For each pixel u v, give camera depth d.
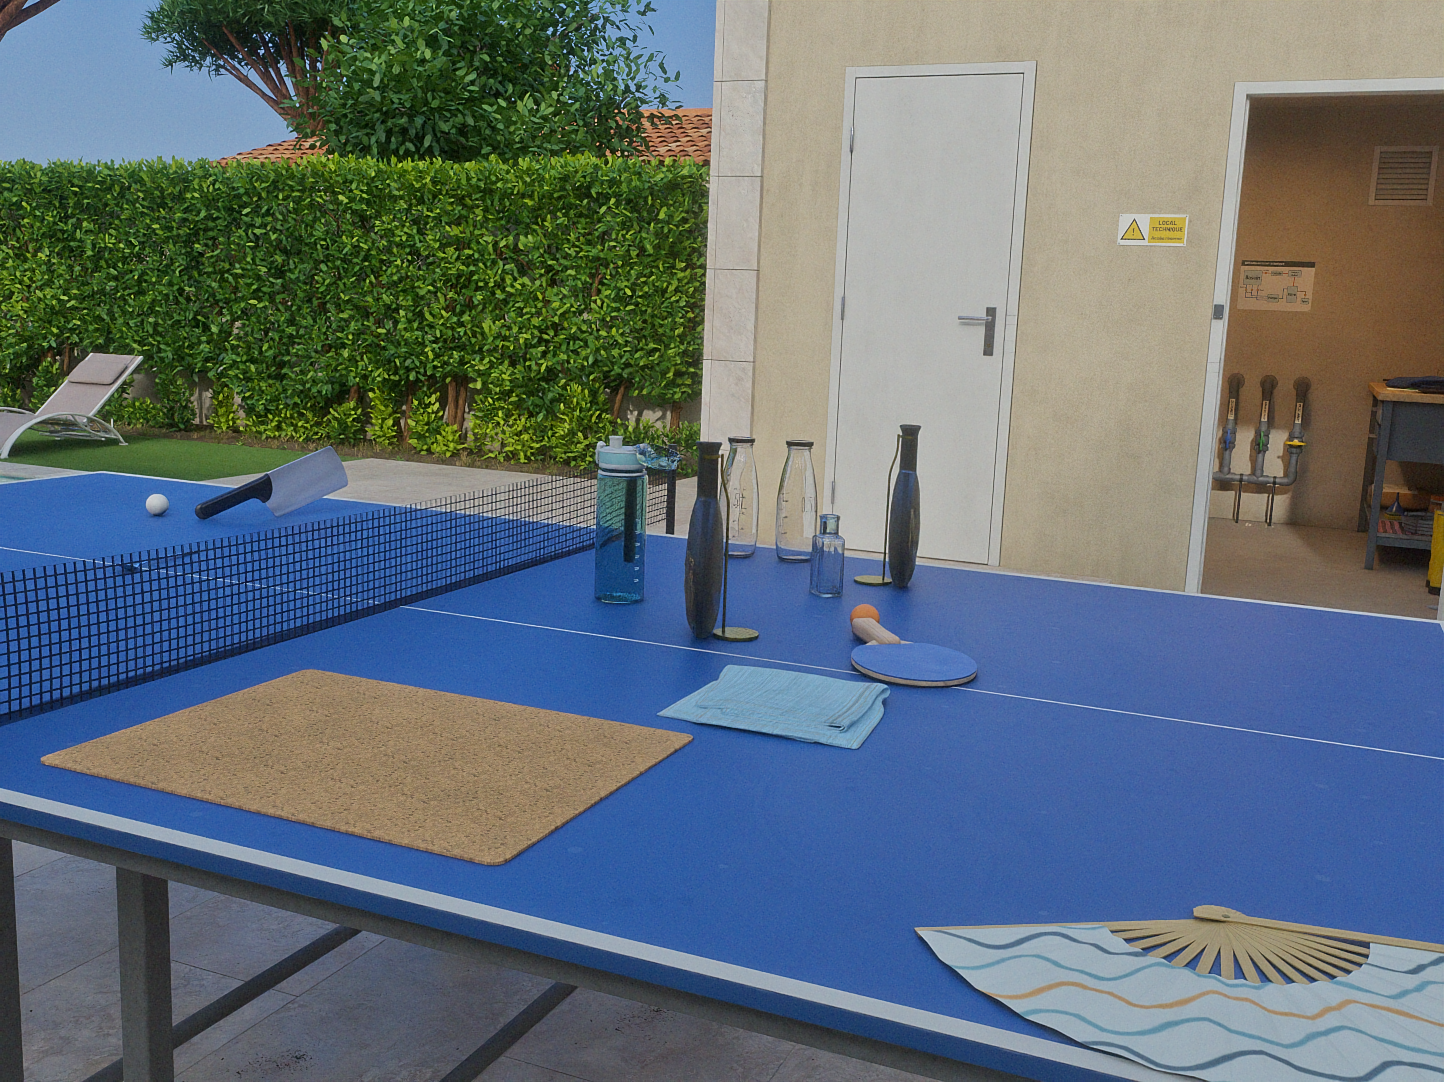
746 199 5.939
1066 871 1.064
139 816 1.098
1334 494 8.337
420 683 1.507
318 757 1.246
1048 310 5.538
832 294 5.887
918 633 1.840
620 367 9.689
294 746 1.273
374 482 8.654
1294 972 0.906
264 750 1.259
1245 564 6.943
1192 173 5.253
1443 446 6.765
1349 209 8.089
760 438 6.112
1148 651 1.791
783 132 5.873
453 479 8.948
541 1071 2.121
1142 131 5.303
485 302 10.086
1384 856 1.121
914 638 1.810
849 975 0.883
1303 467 8.385
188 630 1.697
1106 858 1.093
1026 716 1.475
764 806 1.176
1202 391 5.349
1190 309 5.325
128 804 1.122
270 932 2.543
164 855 1.053
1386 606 6.017
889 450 5.873
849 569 2.278
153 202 11.130
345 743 1.288
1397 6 4.907
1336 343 8.217
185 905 2.640
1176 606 2.086
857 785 1.238
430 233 10.043
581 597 1.978
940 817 1.167
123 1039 1.385
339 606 1.778
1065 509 5.622
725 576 1.768
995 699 1.536
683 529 7.322
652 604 1.951
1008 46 5.457
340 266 10.486
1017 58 5.449
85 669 1.508
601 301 9.561
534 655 1.645
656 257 9.377
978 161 5.556
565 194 9.859
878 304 5.803
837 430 5.954
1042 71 5.419
